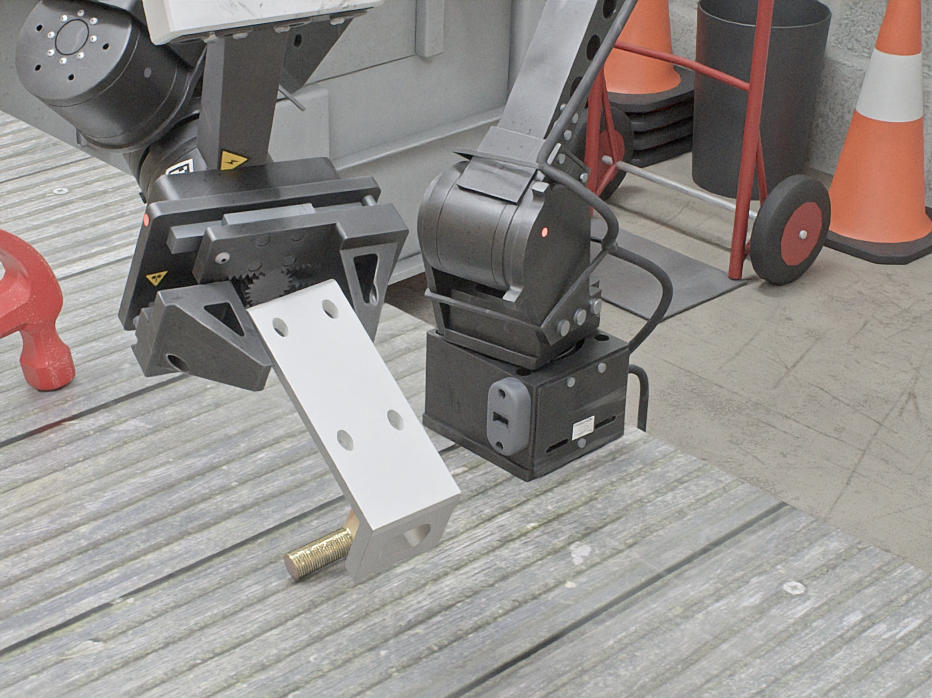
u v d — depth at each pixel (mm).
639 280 3253
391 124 2841
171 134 780
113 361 1234
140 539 1043
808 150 3786
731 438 2780
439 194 1061
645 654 961
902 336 3108
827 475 2692
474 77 2938
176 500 1081
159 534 1048
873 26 3580
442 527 739
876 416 2856
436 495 712
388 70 2793
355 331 743
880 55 3336
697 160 3668
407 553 743
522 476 1112
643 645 968
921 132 3394
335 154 2777
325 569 1022
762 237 3173
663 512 1086
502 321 1100
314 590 1004
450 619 984
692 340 3070
